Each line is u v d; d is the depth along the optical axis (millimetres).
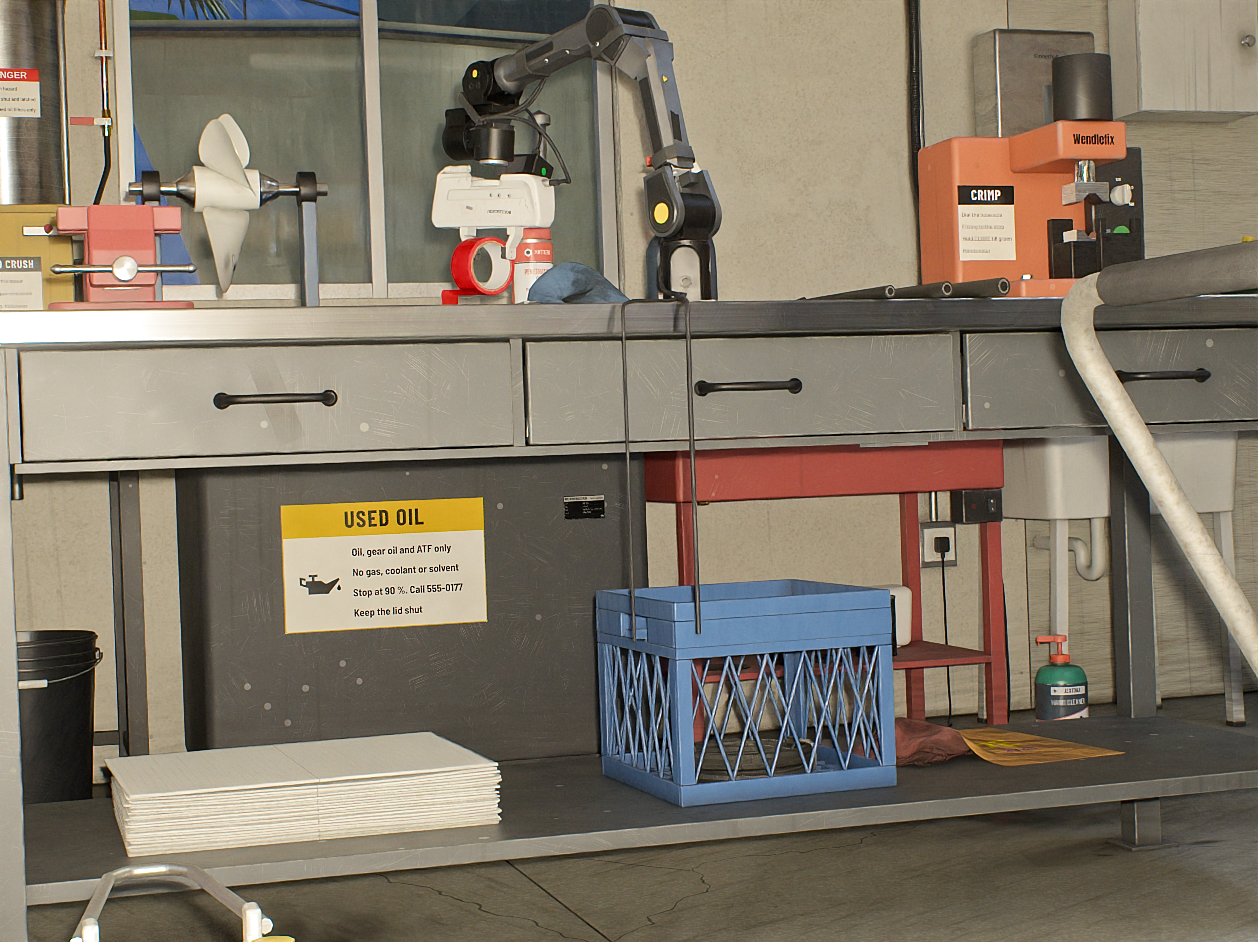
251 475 4087
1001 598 4665
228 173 2856
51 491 4570
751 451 4471
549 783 3005
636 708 3081
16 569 4547
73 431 2362
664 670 4605
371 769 2684
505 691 4242
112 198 4612
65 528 4579
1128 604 3478
